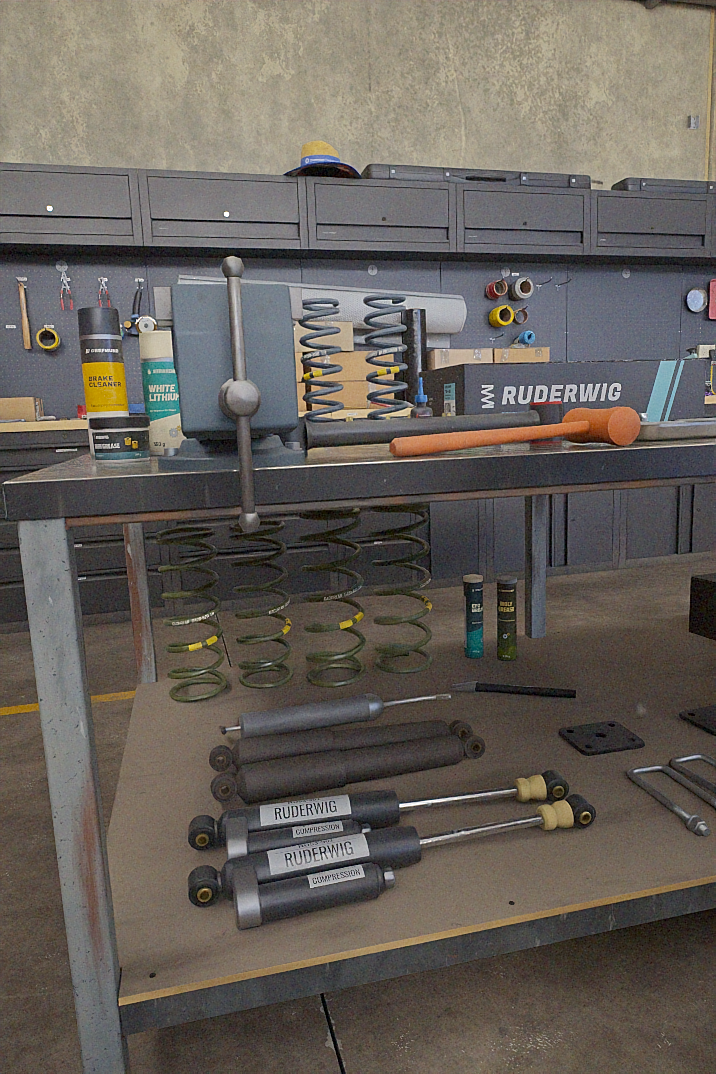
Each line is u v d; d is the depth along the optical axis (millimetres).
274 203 3574
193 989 923
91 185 3351
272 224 3609
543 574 2213
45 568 804
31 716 2312
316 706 1635
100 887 875
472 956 1019
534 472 912
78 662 829
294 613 3395
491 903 1047
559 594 3552
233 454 841
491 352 3766
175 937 1003
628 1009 1107
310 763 1353
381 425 1048
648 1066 1011
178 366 696
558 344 4349
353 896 1036
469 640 2069
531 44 4059
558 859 1143
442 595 3619
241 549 3462
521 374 1766
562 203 3967
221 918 1038
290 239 3621
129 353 3727
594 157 4259
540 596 2222
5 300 3542
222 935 1003
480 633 2065
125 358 3726
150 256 3683
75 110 3523
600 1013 1102
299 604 3553
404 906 1048
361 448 1201
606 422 965
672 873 1098
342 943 979
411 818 1273
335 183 3636
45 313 3624
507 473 904
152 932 1015
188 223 3506
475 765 1454
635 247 4131
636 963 1197
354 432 1036
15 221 3313
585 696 1776
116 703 2391
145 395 1220
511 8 4000
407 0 3849
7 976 1222
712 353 4579
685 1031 1065
